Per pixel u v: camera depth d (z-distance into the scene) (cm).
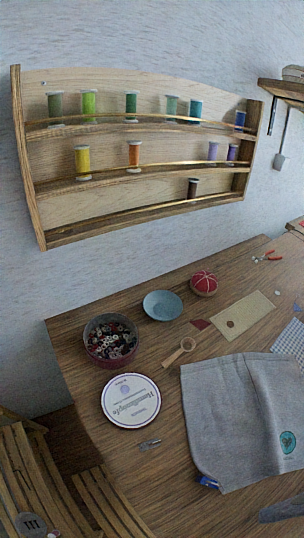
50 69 21.3
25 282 42.3
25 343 52.6
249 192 66.8
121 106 30.6
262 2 21.4
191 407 35.4
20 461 47.0
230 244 79.9
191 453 28.2
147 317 53.4
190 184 46.3
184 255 67.2
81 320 51.7
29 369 60.1
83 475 64.5
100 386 39.0
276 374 39.5
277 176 71.4
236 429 31.0
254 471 23.5
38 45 18.3
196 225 61.7
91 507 51.7
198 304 57.2
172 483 24.0
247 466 24.6
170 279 64.6
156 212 43.8
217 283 58.9
